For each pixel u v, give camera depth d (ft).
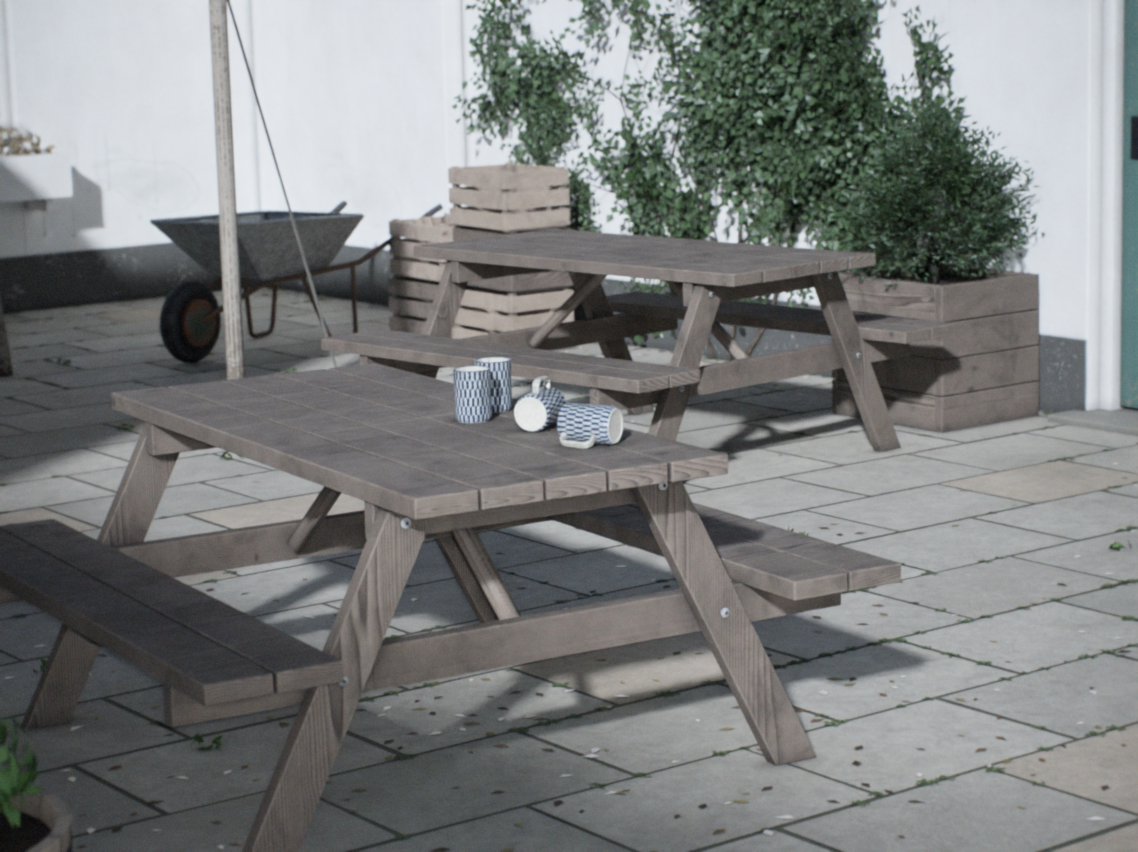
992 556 24.435
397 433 18.056
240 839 16.935
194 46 46.296
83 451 31.227
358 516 20.625
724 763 18.285
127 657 16.303
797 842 16.591
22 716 19.930
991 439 30.432
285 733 19.298
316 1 45.017
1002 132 32.253
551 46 39.125
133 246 46.031
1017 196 32.186
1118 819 16.862
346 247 45.199
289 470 17.375
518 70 39.544
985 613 22.303
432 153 41.972
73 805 17.730
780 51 34.720
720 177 36.482
